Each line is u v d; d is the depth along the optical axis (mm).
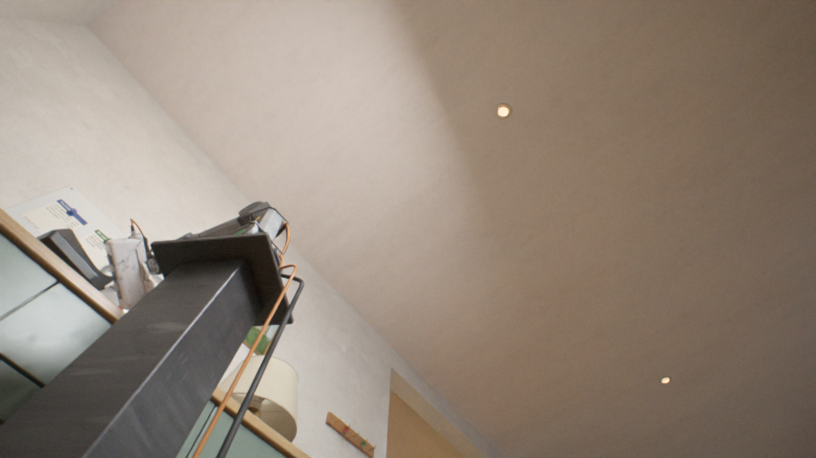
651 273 2354
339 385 1844
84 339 618
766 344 2613
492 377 2672
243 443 754
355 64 1855
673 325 2522
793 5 1754
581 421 2879
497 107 1944
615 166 2077
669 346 2596
